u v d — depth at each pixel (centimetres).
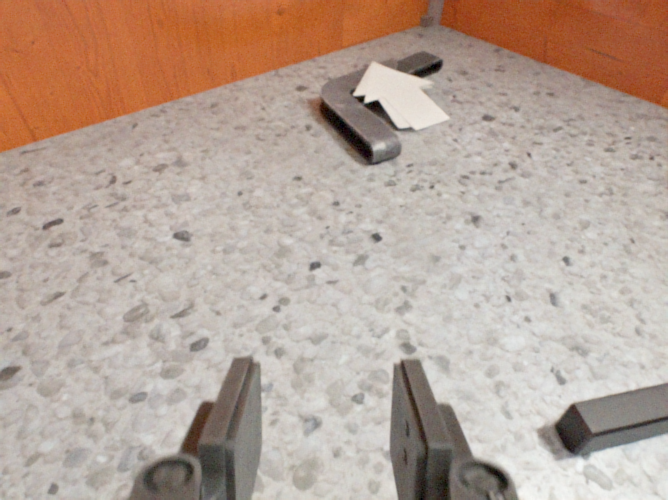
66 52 54.4
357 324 39.4
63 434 31.9
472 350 37.9
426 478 9.7
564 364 37.3
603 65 73.6
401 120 62.6
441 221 49.4
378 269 44.1
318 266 44.1
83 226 46.9
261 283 42.3
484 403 34.7
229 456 9.7
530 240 47.8
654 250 47.3
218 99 67.0
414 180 54.5
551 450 32.3
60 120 58.0
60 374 35.1
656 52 67.7
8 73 51.8
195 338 37.8
